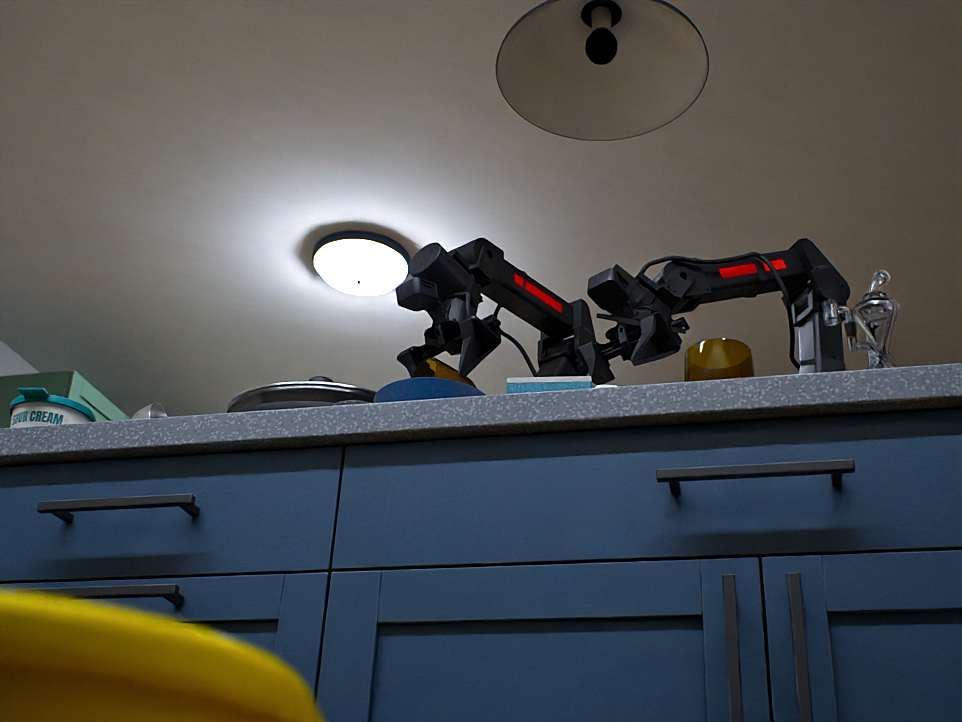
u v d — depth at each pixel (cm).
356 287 378.2
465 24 284.1
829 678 106.4
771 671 107.9
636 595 114.3
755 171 329.7
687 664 110.7
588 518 119.4
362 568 122.6
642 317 158.3
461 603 118.1
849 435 117.4
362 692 115.8
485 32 286.2
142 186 348.0
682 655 111.2
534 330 414.1
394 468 127.4
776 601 110.9
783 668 107.8
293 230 365.1
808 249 175.4
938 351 415.4
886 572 109.9
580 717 110.6
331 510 126.7
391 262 368.5
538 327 187.8
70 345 438.3
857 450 116.4
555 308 185.7
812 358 169.5
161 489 133.0
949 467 113.5
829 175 329.9
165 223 364.6
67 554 131.6
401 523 124.0
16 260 387.2
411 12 281.3
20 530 134.7
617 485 120.5
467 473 125.1
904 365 425.5
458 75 300.1
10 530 135.0
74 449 135.9
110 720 30.3
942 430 115.5
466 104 309.8
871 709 105.1
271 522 127.6
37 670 29.8
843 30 280.7
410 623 118.8
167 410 485.3
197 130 323.9
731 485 117.7
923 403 116.1
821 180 332.1
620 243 364.0
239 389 465.2
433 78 301.4
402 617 118.8
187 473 133.3
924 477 113.5
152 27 289.4
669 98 216.2
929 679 105.2
